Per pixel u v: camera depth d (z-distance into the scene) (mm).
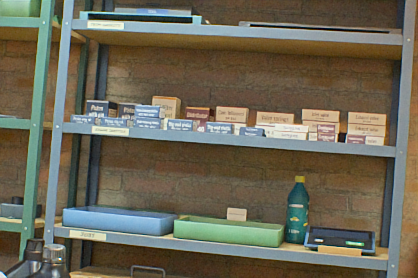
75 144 2994
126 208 2831
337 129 2610
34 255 1134
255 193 2863
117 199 2964
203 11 2939
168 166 2932
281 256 2399
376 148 2360
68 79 3030
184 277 2717
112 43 2946
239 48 2815
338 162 2811
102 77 2987
